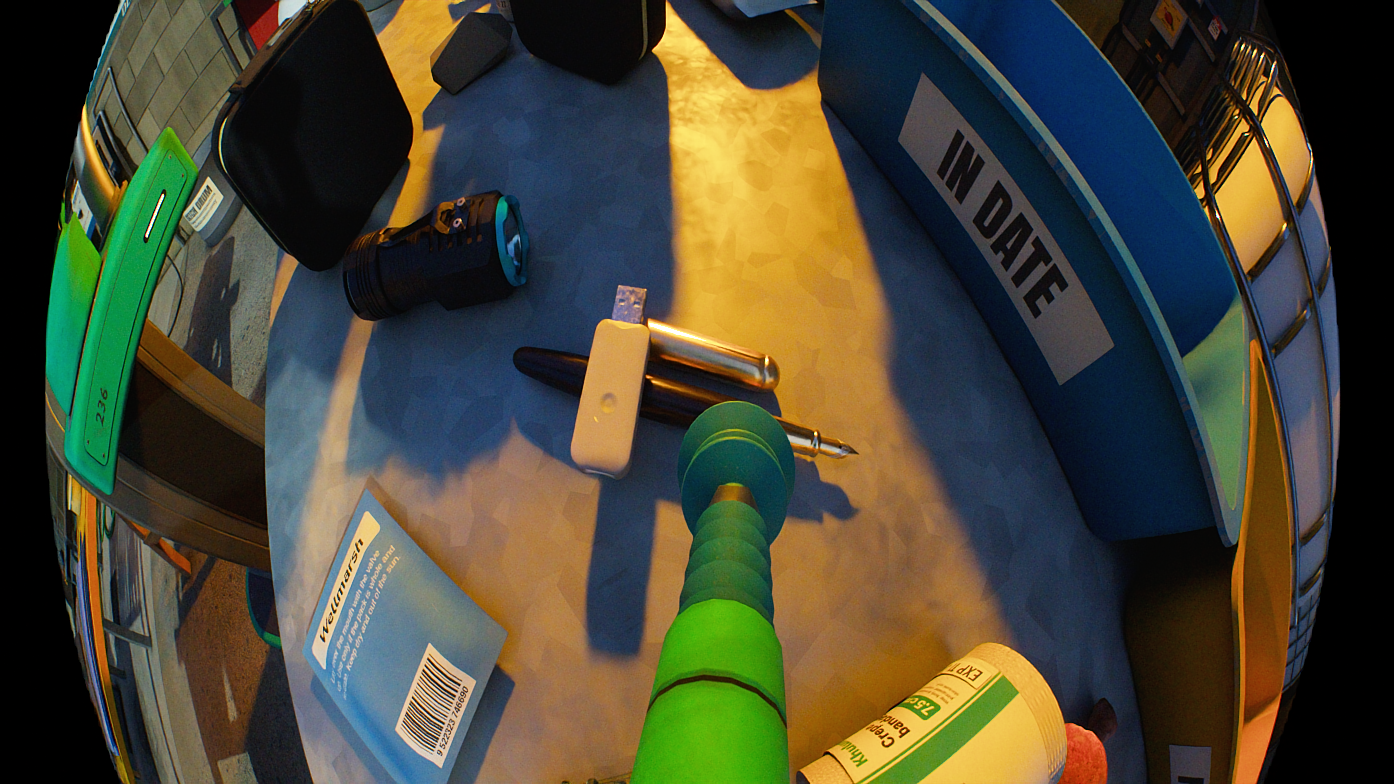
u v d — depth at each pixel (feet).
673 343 0.499
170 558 1.925
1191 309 0.498
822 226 0.628
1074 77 0.626
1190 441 0.255
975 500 0.489
